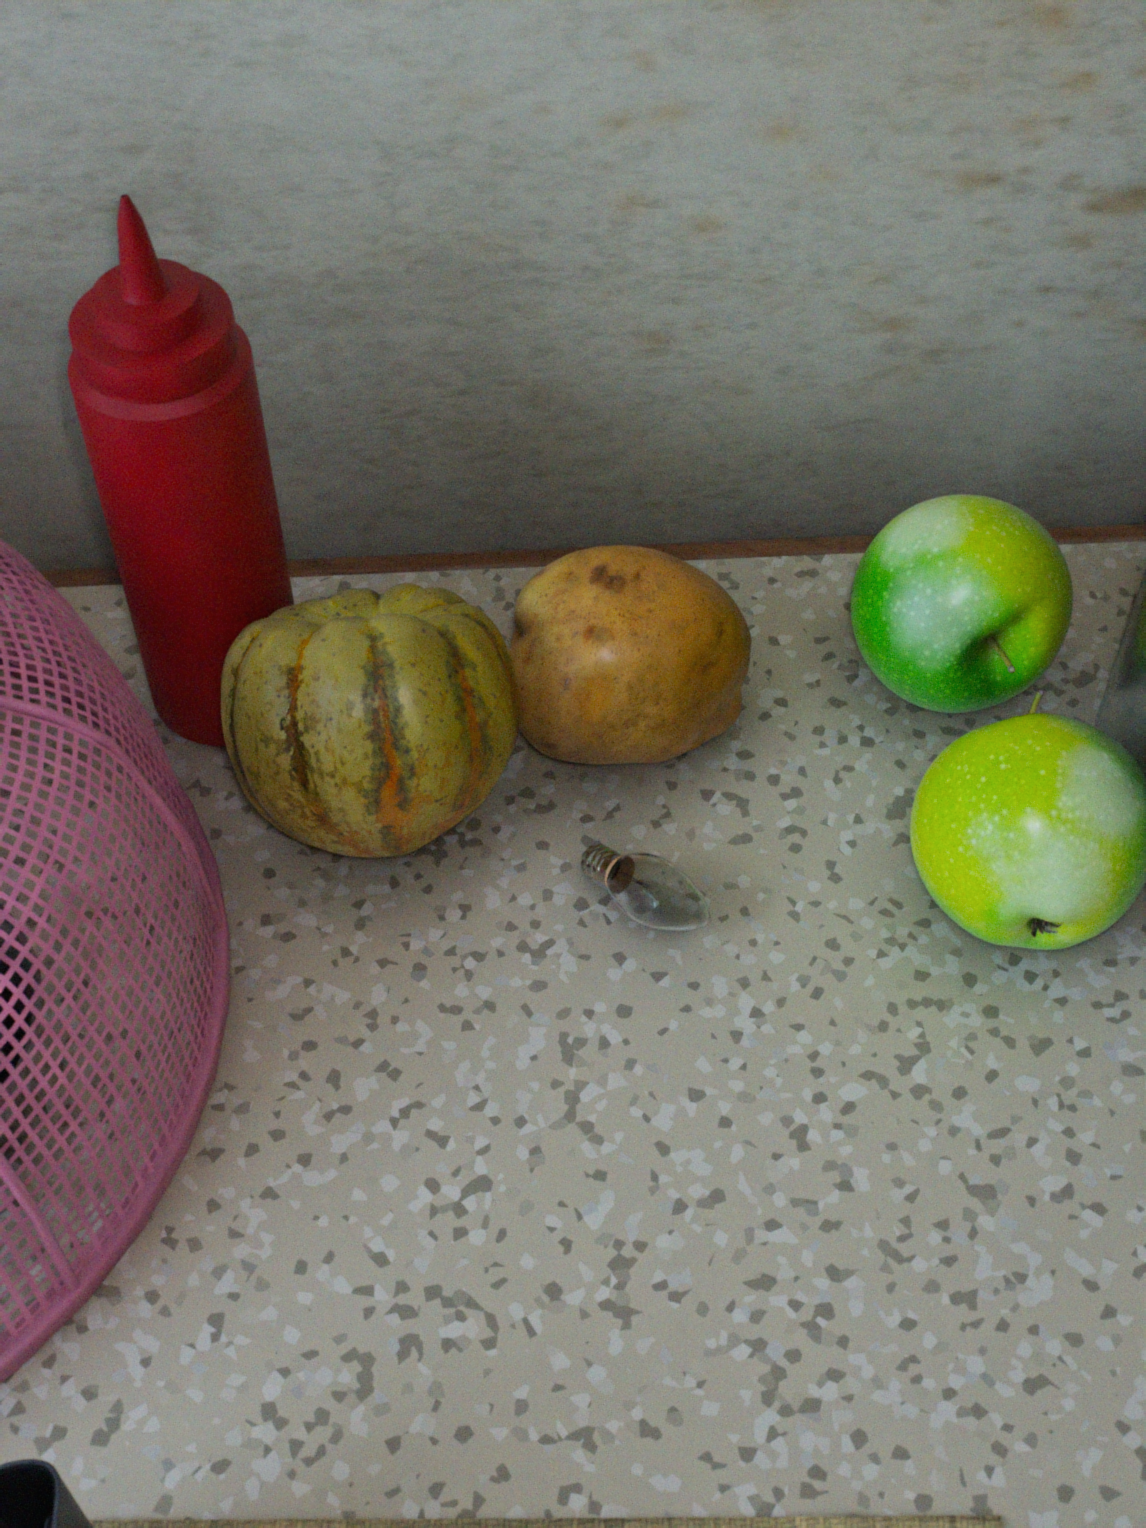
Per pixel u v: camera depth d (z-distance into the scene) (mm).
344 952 634
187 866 592
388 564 744
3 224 648
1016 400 731
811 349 707
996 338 708
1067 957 631
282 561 647
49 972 511
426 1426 536
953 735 689
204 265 664
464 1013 619
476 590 735
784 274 681
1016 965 629
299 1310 557
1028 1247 568
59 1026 617
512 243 664
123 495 596
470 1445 533
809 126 635
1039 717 602
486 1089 602
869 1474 527
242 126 624
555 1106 598
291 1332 553
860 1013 618
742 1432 535
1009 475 761
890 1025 615
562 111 626
